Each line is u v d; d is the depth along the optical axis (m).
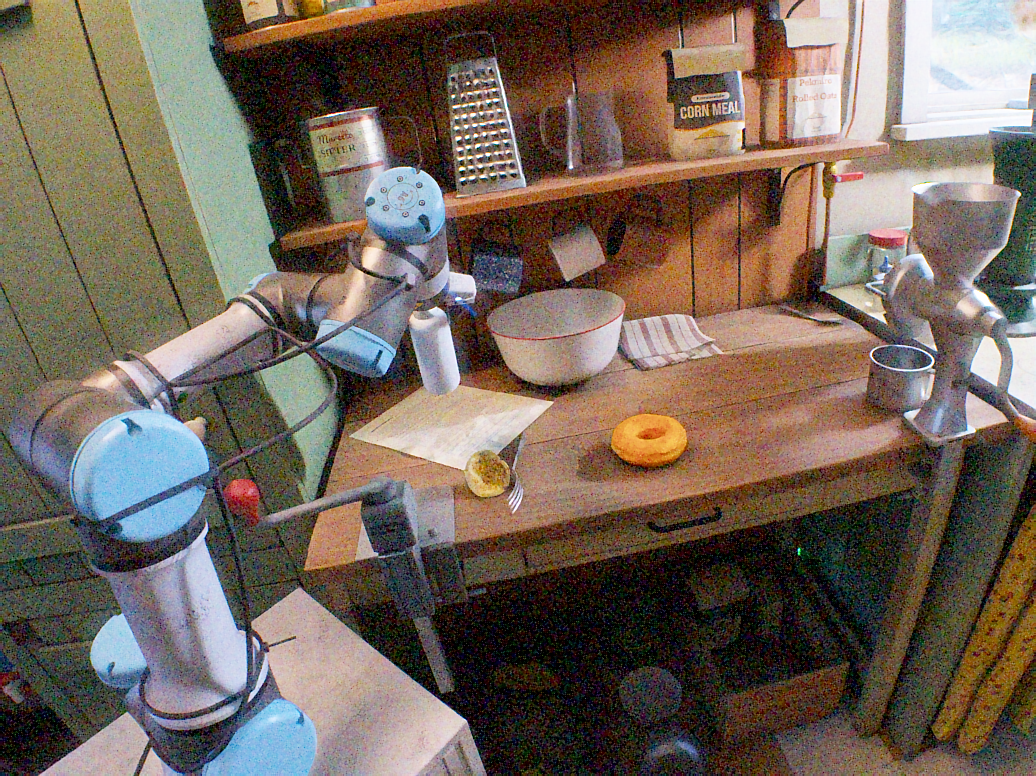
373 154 0.844
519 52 0.953
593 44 0.960
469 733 0.580
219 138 0.710
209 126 0.683
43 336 0.650
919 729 1.072
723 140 0.904
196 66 0.662
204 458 0.333
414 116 0.980
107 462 0.286
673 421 0.801
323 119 0.798
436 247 0.484
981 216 0.577
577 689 1.330
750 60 0.997
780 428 0.809
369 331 0.438
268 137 0.912
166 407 0.418
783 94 0.883
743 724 1.210
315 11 0.783
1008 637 0.900
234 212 0.728
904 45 0.994
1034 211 0.826
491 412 0.974
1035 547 0.774
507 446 0.878
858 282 1.198
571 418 0.923
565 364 0.937
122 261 0.626
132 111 0.558
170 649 0.349
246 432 0.743
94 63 0.533
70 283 0.628
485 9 0.780
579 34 0.950
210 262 0.641
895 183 1.133
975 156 1.123
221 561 0.833
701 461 0.771
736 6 0.952
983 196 0.643
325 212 0.881
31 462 0.336
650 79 0.996
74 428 0.306
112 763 0.560
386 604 1.127
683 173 0.862
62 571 0.809
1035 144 0.772
